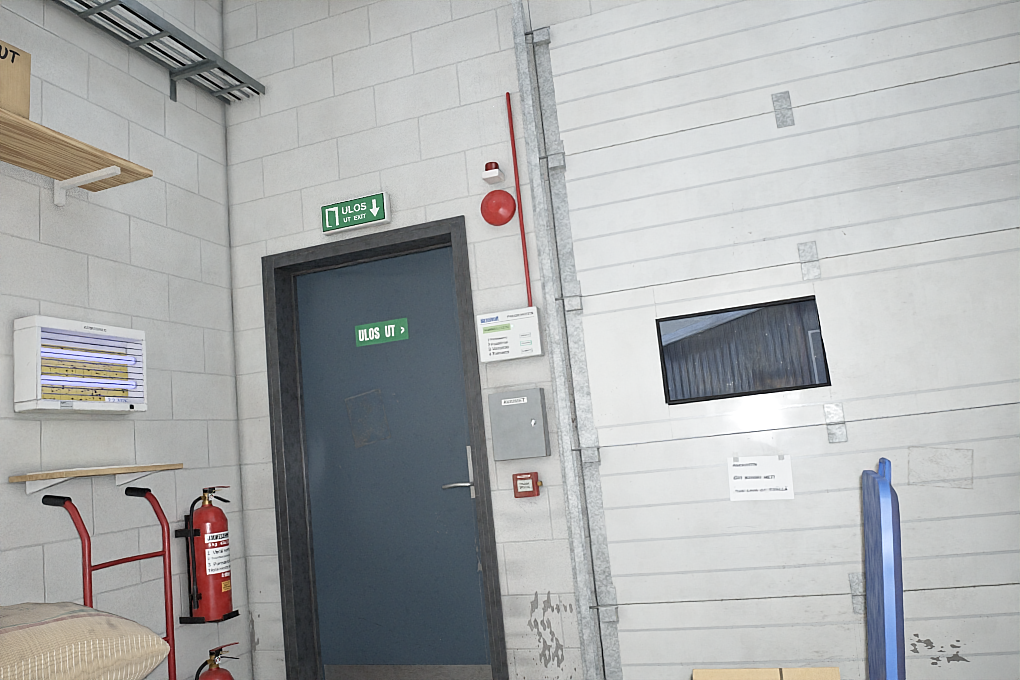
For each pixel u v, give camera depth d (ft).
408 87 10.621
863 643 7.865
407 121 10.563
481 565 9.994
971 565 7.622
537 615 9.200
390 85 10.721
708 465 8.583
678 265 8.947
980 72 8.103
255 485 10.699
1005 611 7.472
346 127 10.879
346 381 10.961
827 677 5.084
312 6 11.331
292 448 10.772
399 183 10.491
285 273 11.239
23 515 7.461
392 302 10.863
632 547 8.756
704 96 9.072
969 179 8.028
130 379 8.910
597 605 8.982
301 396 11.100
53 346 7.718
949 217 8.054
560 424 9.000
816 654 8.000
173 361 9.840
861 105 8.475
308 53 11.252
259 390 10.853
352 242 10.584
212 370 10.548
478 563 10.010
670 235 9.017
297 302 11.355
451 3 10.554
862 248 8.309
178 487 9.593
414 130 10.510
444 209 10.222
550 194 9.571
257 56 11.561
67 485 8.017
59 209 8.423
